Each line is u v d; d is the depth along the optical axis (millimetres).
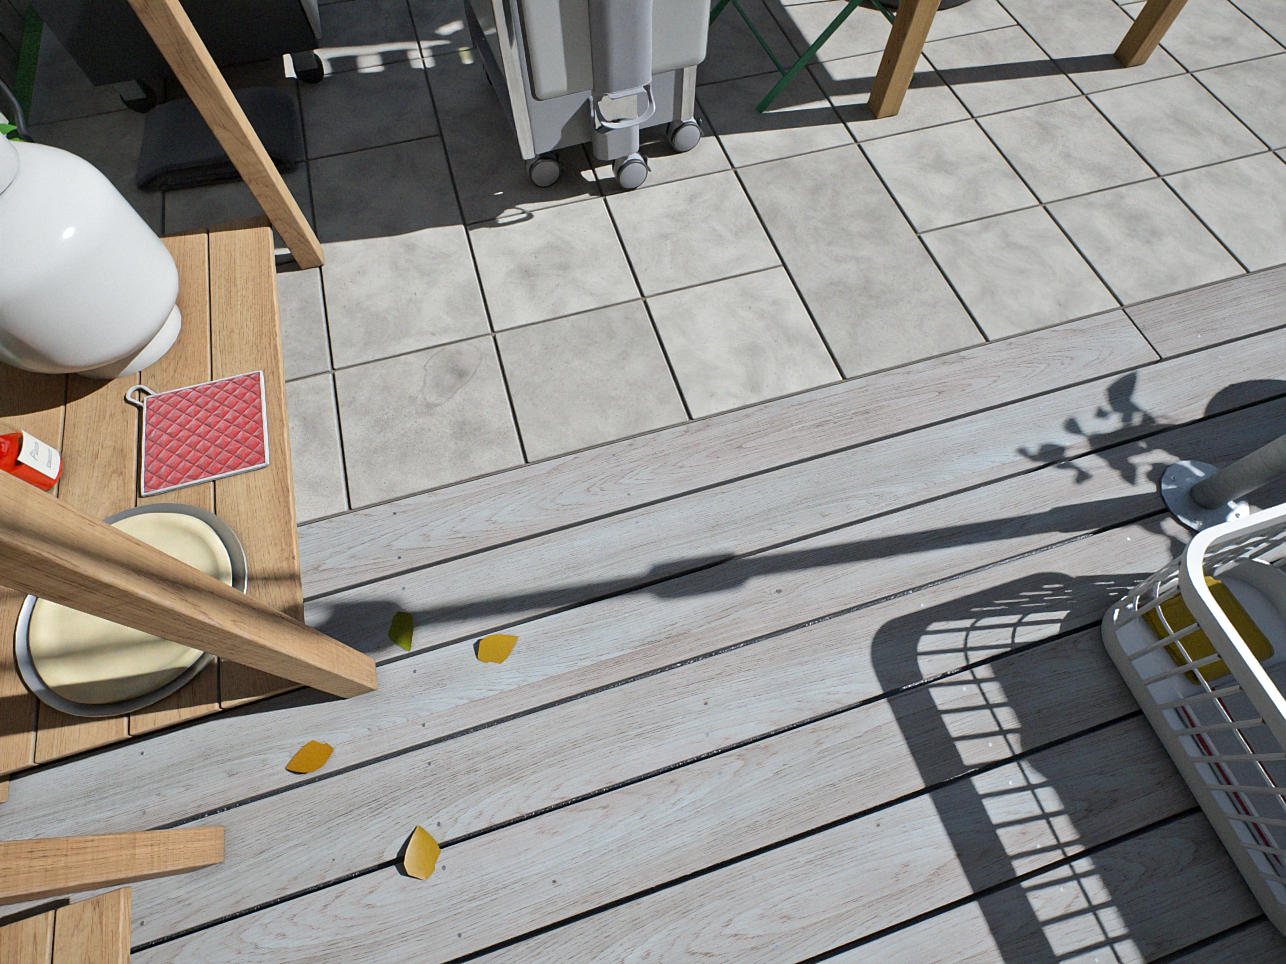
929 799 956
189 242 1257
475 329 1322
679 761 976
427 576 1096
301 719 997
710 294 1368
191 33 985
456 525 1137
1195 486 1163
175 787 954
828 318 1343
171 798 948
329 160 1533
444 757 975
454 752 978
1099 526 1147
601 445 1215
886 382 1275
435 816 941
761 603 1081
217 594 643
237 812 941
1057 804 955
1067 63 1720
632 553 1117
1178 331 1336
